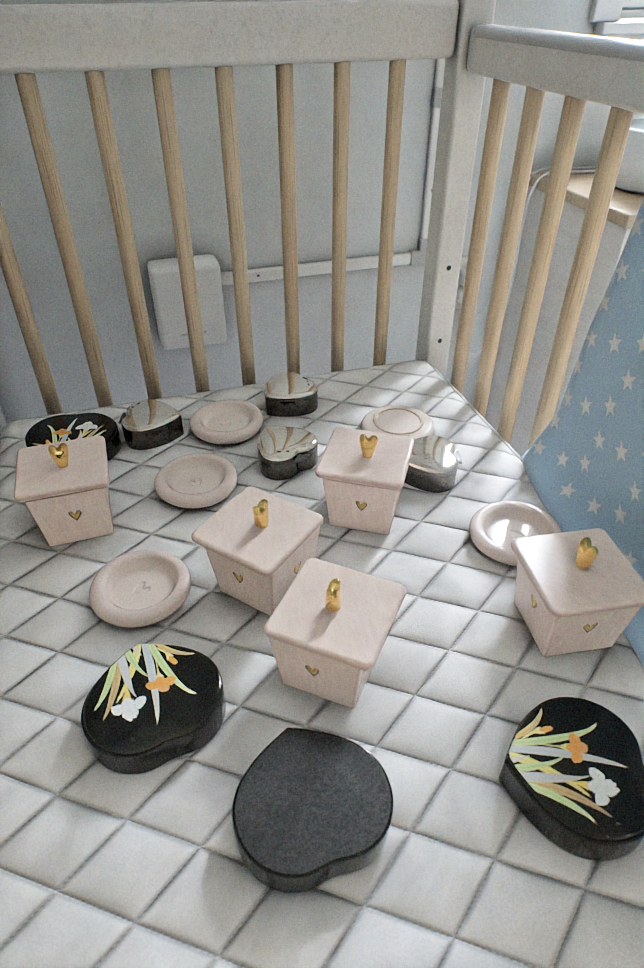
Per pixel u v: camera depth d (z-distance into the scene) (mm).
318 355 1435
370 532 722
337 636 508
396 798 488
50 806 484
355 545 705
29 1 939
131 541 712
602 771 469
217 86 773
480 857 455
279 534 602
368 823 442
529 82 709
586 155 1335
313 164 1189
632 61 570
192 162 1128
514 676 573
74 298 868
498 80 768
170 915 427
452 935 418
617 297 638
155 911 429
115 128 1064
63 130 1045
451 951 411
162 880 444
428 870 448
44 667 582
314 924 423
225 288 1281
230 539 596
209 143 1118
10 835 468
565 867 450
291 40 758
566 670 577
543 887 440
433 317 1035
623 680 569
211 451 846
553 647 579
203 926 422
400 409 889
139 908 431
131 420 841
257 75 1078
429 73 1154
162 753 500
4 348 1226
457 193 922
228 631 613
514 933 419
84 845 462
